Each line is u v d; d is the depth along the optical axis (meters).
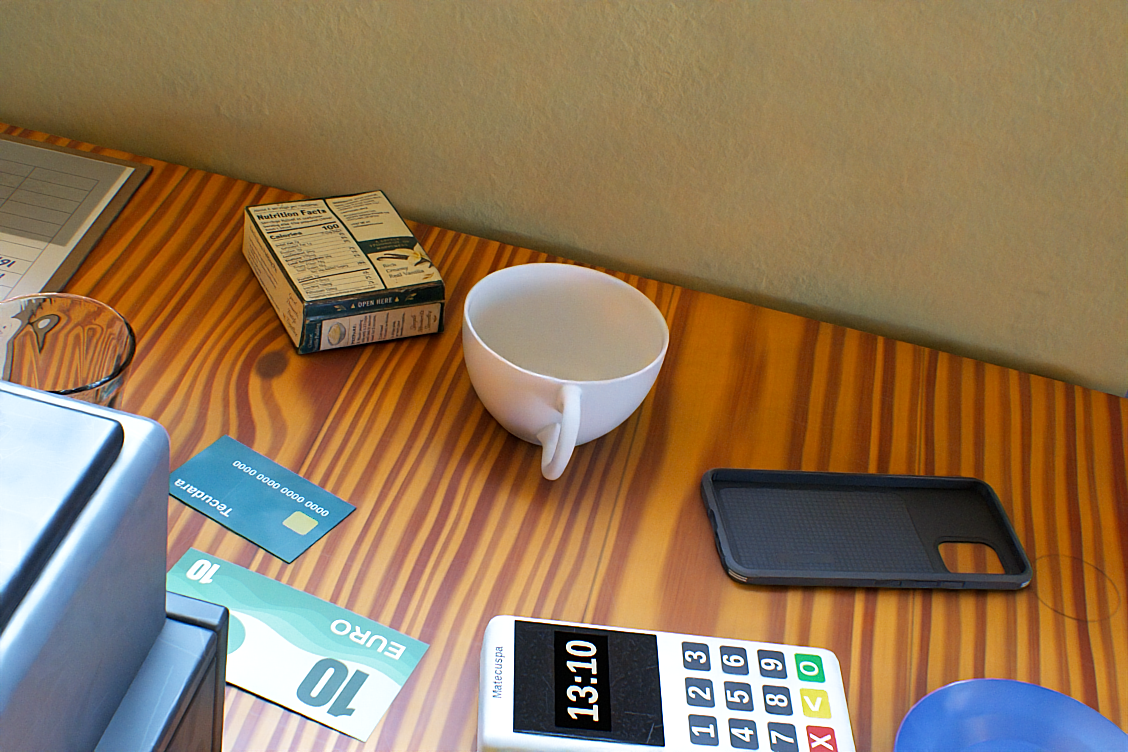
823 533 0.890
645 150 1.041
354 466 0.877
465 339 0.888
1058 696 0.799
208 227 1.034
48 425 0.552
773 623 0.832
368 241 0.979
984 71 0.967
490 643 0.748
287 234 0.978
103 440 0.551
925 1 0.951
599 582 0.836
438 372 0.953
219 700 0.666
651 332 0.924
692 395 0.974
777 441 0.951
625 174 1.053
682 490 0.903
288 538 0.824
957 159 1.002
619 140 1.040
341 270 0.951
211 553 0.809
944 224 1.028
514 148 1.058
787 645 0.775
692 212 1.059
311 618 0.783
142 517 0.570
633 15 0.992
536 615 0.811
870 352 1.039
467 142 1.062
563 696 0.724
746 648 0.766
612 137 1.040
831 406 0.987
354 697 0.750
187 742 0.629
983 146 0.994
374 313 0.947
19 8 1.070
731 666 0.755
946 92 0.979
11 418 0.552
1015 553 0.897
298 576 0.806
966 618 0.857
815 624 0.836
